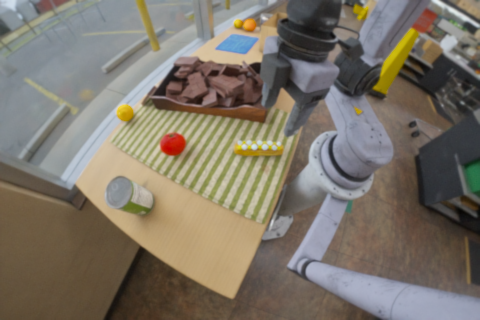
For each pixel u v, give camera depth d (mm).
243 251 342
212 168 431
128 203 284
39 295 301
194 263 326
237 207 386
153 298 877
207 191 402
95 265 584
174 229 360
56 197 391
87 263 532
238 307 885
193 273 315
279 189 411
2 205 204
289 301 900
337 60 242
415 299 52
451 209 1028
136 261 960
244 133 483
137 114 519
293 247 1084
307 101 183
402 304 57
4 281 199
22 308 238
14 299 219
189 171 426
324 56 143
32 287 279
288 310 869
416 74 2236
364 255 1022
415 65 2070
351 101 262
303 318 834
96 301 610
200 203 392
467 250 892
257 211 382
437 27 3799
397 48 1318
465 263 838
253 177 421
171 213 377
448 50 1559
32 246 287
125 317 779
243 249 345
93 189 393
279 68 156
